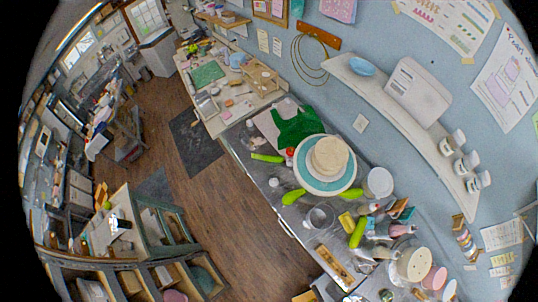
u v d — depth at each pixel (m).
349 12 0.425
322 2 0.472
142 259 0.607
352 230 0.723
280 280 1.297
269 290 1.241
